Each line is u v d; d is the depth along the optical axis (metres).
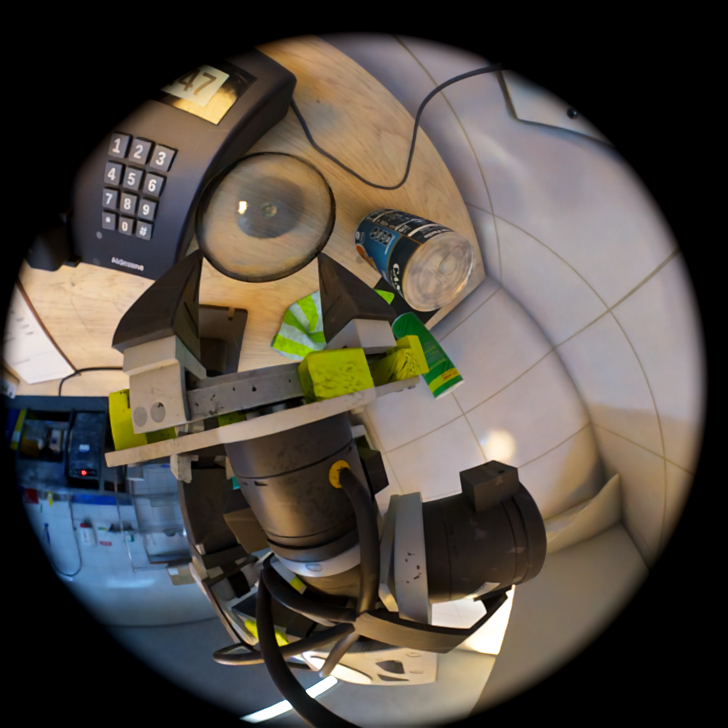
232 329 0.185
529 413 0.241
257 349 0.250
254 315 0.195
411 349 0.087
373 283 0.230
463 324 0.361
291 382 0.058
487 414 0.320
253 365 0.277
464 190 0.099
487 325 0.314
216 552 0.077
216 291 0.136
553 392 0.197
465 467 0.348
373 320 0.076
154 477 0.848
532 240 0.081
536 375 0.230
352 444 0.060
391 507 0.068
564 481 0.139
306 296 0.207
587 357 0.091
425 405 0.447
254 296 0.171
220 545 0.088
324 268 0.081
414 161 0.067
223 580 0.059
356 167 0.073
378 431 0.567
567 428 0.162
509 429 0.276
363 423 0.619
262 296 0.177
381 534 0.052
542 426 0.213
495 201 0.077
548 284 0.110
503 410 0.291
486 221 0.128
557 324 0.142
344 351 0.056
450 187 0.095
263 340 0.241
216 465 0.140
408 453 0.479
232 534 0.108
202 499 0.097
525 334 0.244
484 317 0.317
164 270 0.065
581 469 0.110
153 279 0.064
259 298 0.177
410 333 0.303
